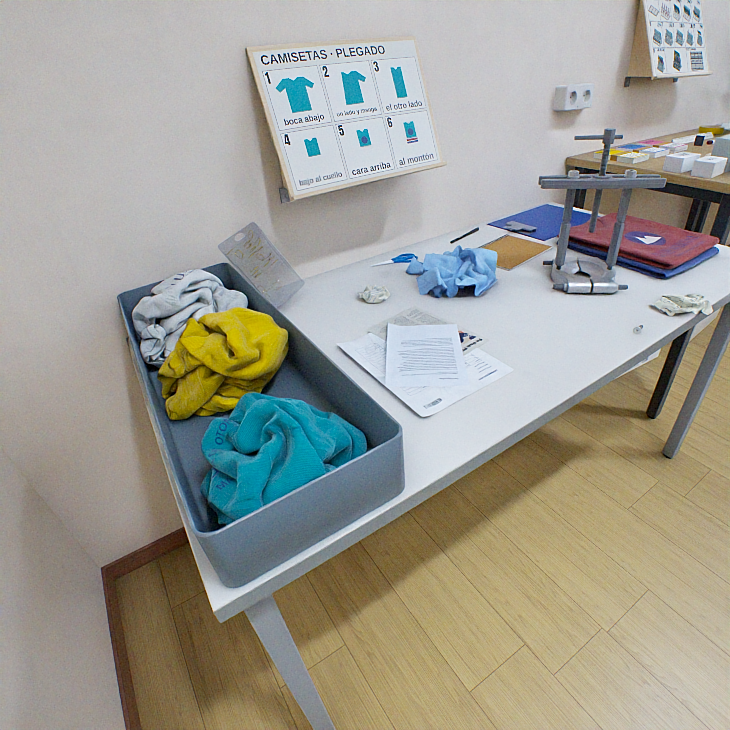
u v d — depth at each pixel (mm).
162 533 1328
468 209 1400
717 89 1891
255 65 869
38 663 713
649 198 1978
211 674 1062
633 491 1401
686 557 1197
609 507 1362
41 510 1024
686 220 2295
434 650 1072
